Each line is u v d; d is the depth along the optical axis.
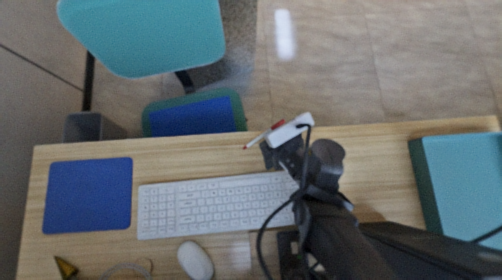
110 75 1.415
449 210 0.508
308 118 0.360
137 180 0.539
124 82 1.403
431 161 0.531
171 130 0.853
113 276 0.496
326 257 0.245
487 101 1.334
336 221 0.274
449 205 0.510
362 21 1.462
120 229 0.512
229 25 0.960
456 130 0.550
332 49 1.424
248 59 1.277
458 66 1.384
